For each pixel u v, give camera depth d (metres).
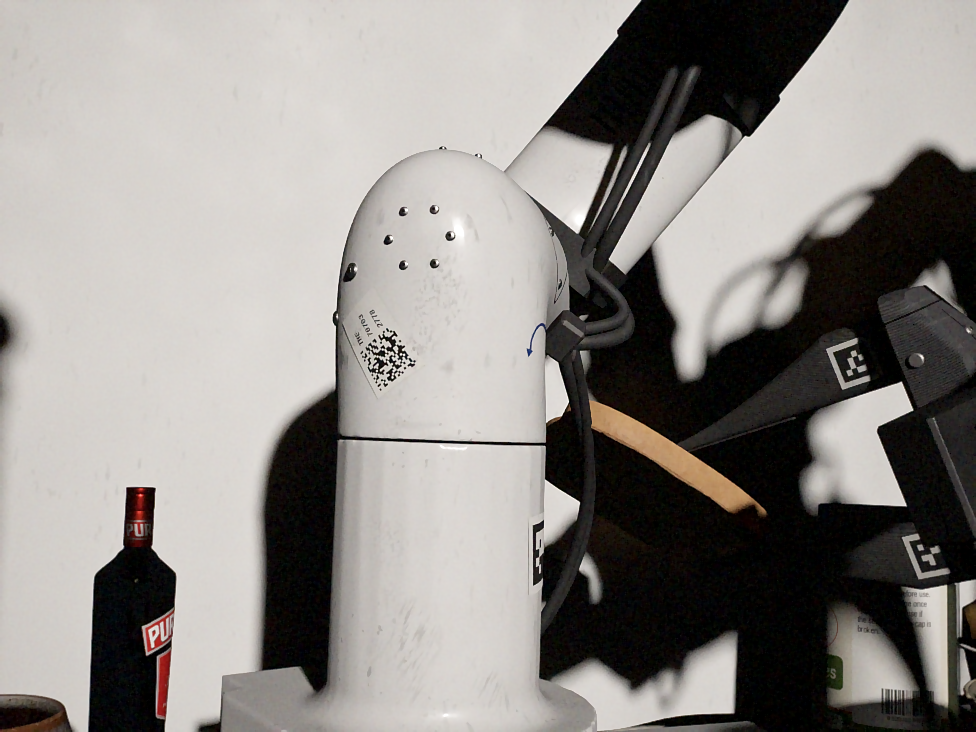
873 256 0.746
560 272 0.410
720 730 0.656
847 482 0.722
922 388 0.383
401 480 0.343
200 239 0.594
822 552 0.428
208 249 0.594
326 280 0.611
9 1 0.567
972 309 0.790
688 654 0.692
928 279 0.775
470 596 0.341
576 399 0.437
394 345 0.347
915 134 0.776
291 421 0.599
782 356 0.719
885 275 0.753
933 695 0.579
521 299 0.354
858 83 0.748
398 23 0.638
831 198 0.733
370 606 0.345
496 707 0.344
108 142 0.582
